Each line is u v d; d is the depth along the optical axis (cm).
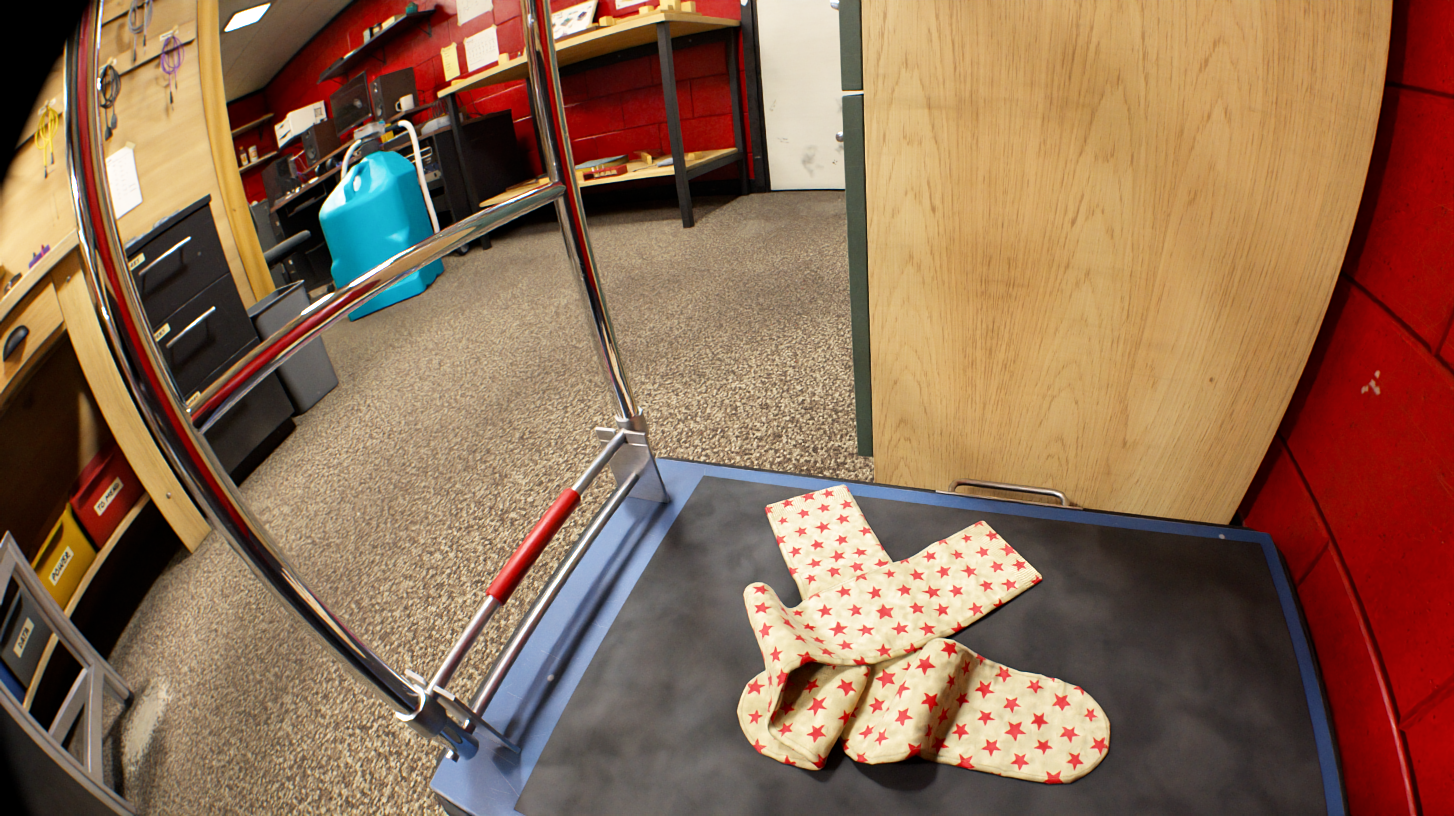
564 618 43.0
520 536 70.4
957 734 35.0
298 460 87.2
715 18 164.1
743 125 214.7
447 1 168.5
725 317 124.1
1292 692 35.0
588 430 90.3
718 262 156.9
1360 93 25.8
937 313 49.2
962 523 51.2
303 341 17.2
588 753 33.4
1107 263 42.5
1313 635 40.7
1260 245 37.5
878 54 34.7
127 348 6.8
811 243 167.4
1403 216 29.0
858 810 31.4
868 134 39.4
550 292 149.8
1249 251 38.1
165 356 50.7
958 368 52.6
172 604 49.3
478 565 65.8
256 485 80.2
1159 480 56.1
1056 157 37.6
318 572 62.2
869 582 44.7
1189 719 34.7
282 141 190.7
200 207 50.0
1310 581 43.1
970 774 33.1
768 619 38.3
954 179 40.7
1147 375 48.4
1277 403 46.5
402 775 41.0
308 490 78.6
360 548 67.1
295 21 125.5
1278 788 29.2
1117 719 35.4
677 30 166.5
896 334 51.5
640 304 134.3
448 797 29.0
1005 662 39.8
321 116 205.5
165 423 9.5
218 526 13.1
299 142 208.5
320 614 18.9
